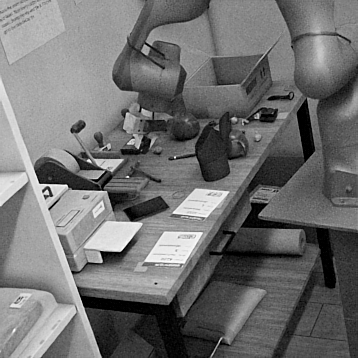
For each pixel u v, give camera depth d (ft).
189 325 8.481
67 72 7.762
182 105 8.598
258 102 8.183
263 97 8.274
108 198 6.290
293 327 9.186
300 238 9.277
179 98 8.811
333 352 8.654
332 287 9.675
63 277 5.602
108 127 8.466
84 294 5.824
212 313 8.533
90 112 8.145
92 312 8.249
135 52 5.943
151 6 5.719
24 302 5.537
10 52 6.964
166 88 6.096
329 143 5.666
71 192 6.388
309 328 9.106
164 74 6.058
